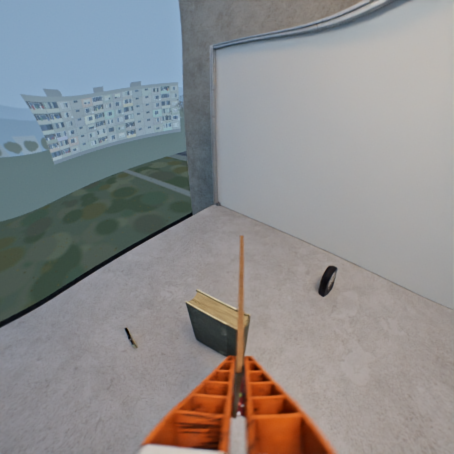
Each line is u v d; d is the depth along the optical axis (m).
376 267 0.722
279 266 0.796
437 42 0.364
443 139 0.410
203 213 1.127
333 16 0.427
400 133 0.469
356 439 0.320
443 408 0.362
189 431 0.052
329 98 0.569
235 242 0.921
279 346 0.527
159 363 0.476
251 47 0.629
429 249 0.536
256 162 0.908
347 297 0.654
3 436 0.334
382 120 0.488
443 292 0.551
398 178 0.534
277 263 0.810
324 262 0.808
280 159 0.822
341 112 0.569
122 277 0.735
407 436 0.327
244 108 0.809
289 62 0.581
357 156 0.607
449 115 0.389
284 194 0.889
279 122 0.743
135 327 0.565
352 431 0.328
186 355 0.505
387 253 0.666
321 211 0.804
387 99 0.450
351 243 0.767
